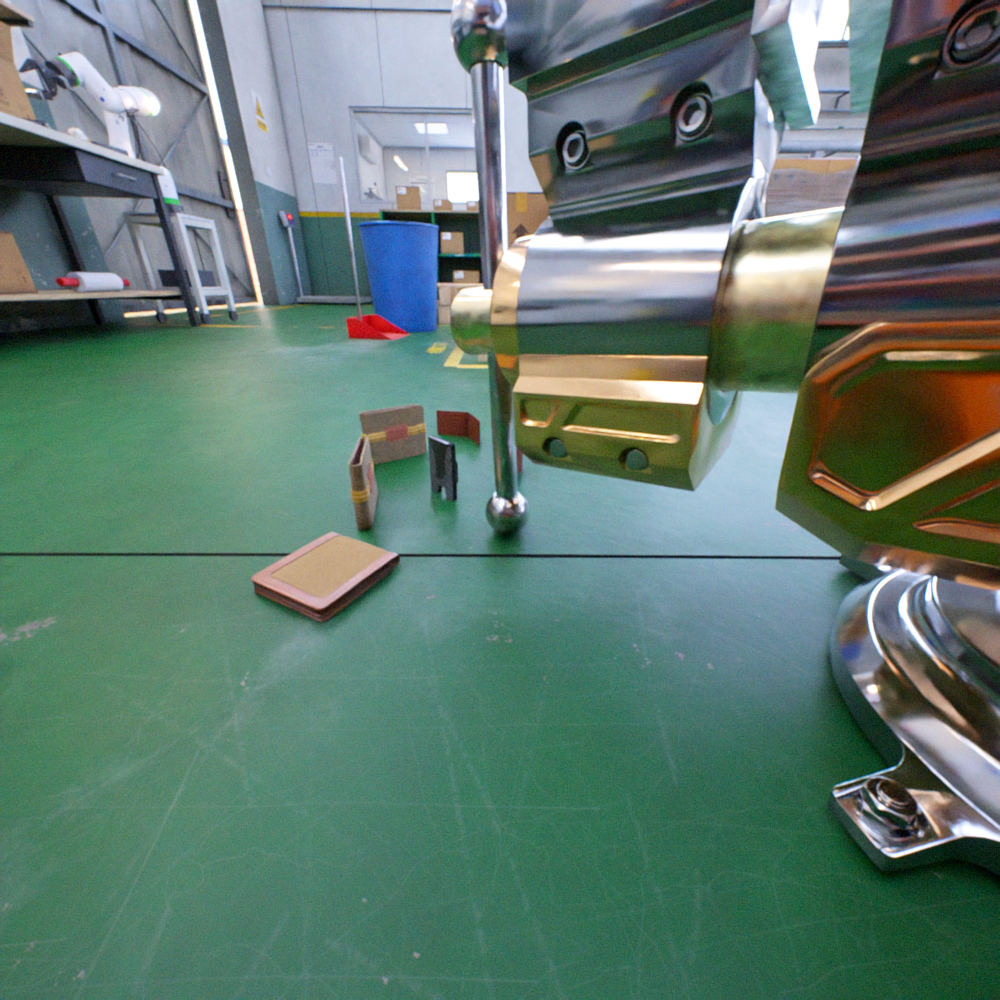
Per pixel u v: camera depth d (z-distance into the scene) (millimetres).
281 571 451
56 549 512
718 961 208
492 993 198
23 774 283
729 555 511
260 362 1660
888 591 372
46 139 1912
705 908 224
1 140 1950
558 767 287
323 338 2356
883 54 214
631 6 243
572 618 413
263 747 298
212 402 1120
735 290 283
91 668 358
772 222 286
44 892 230
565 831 254
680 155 286
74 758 292
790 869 240
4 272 1926
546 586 456
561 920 219
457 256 5586
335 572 449
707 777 282
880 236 224
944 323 210
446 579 465
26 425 930
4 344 1972
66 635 391
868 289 228
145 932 216
